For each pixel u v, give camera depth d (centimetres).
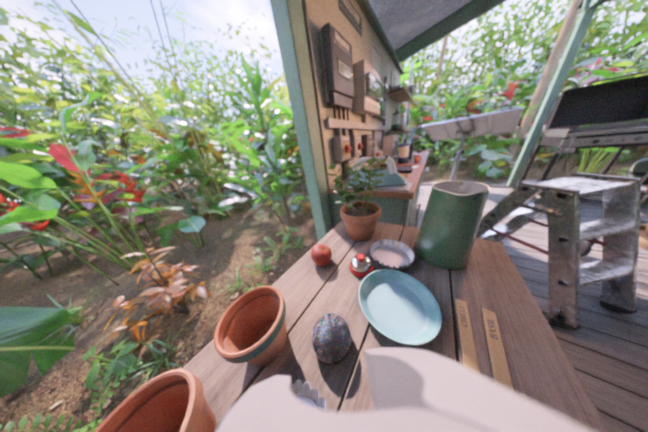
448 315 25.7
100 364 90.8
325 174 80.2
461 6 128.0
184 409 18.0
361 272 35.6
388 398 6.8
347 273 37.4
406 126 205.9
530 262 116.3
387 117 153.9
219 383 21.6
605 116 177.0
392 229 52.7
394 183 65.0
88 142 190.8
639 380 58.3
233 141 220.8
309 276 38.2
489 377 18.6
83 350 115.6
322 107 67.0
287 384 5.9
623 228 70.2
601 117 178.8
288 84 59.1
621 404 54.1
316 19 55.8
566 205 68.6
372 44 98.3
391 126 154.1
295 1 48.5
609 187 67.5
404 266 35.1
